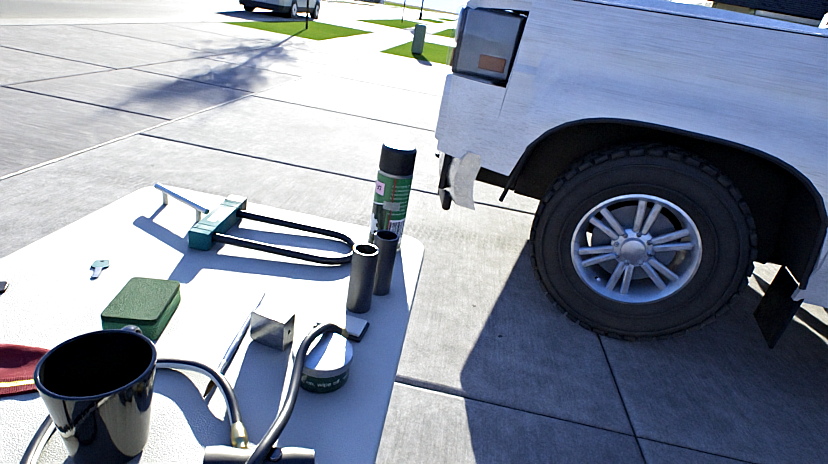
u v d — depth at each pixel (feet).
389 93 22.434
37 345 1.843
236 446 1.546
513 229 10.074
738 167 6.647
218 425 1.652
